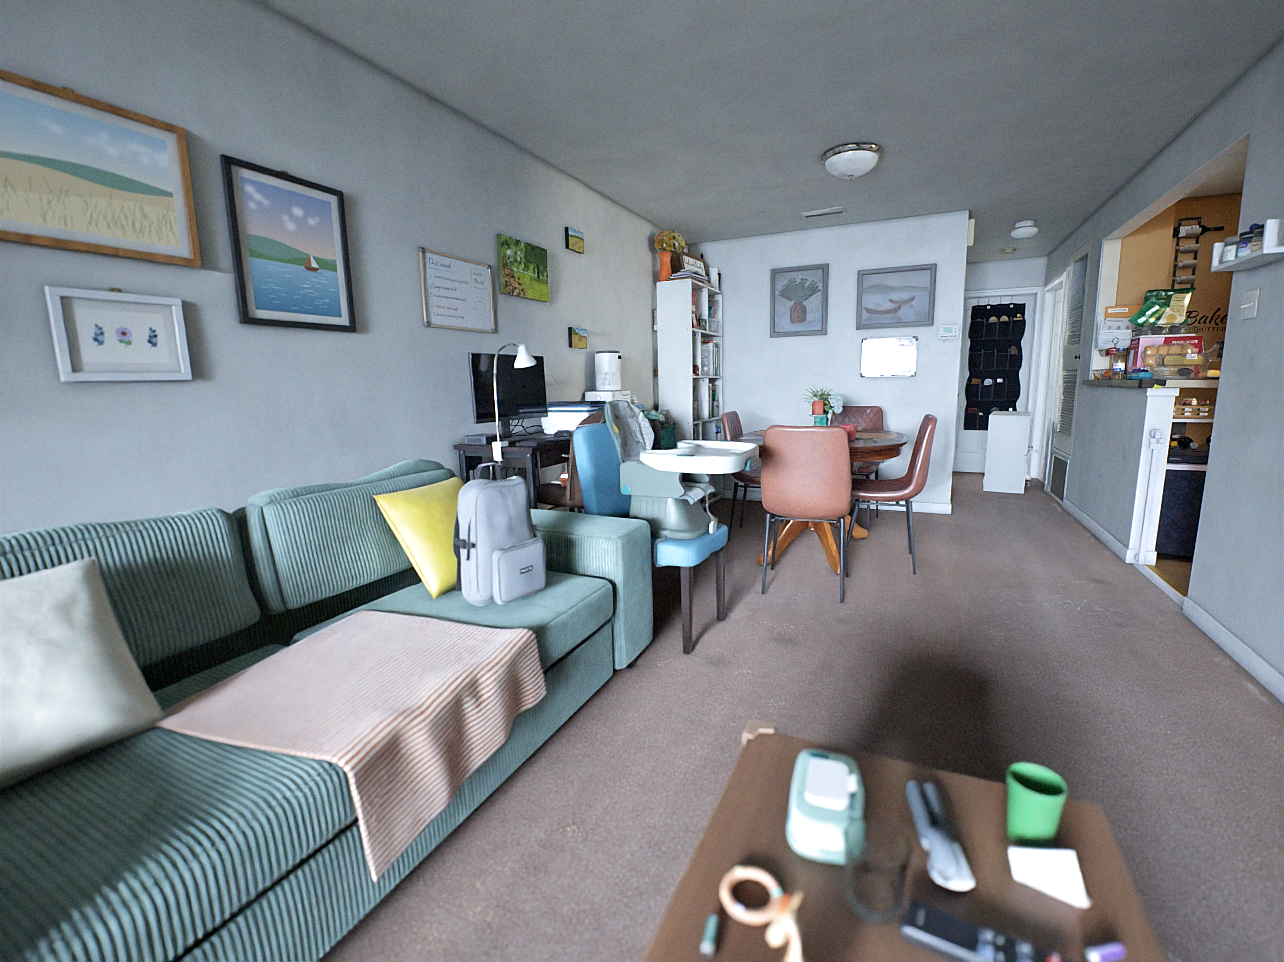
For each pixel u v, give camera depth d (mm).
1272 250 1917
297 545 1633
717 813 891
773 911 707
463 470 2688
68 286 1411
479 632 1550
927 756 1677
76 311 1420
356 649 1461
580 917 1188
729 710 1946
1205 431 4132
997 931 680
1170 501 3317
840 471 2731
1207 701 1899
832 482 2748
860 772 977
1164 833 1352
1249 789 1481
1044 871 737
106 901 739
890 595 2945
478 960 1097
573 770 1655
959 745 1722
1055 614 2652
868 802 905
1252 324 2195
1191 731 1742
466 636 1529
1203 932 1098
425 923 1176
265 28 1802
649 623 2256
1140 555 3276
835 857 776
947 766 1630
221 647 1565
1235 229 3873
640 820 1458
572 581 1968
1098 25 1984
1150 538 3281
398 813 1132
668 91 2451
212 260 1713
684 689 2087
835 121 2763
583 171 3370
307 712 1174
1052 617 2619
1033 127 2833
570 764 1682
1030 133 2905
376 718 1139
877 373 4721
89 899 739
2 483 1321
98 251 1446
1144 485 3253
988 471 5547
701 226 4633
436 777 1217
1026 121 2766
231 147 1739
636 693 2067
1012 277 6084
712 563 3535
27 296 1342
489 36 2022
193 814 896
